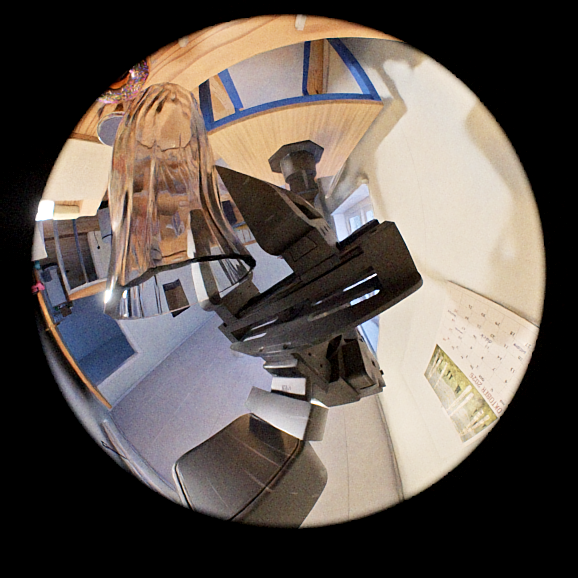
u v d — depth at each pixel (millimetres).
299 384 55
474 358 144
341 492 250
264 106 196
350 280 75
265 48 67
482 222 128
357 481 291
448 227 221
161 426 682
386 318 691
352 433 614
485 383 94
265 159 386
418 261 370
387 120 265
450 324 237
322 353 71
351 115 222
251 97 404
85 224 753
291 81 345
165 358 1779
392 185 403
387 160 370
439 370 254
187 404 997
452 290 232
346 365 73
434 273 300
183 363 1673
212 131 212
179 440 597
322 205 2619
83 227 760
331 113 217
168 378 1355
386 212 508
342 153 415
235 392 1173
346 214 1613
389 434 486
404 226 410
